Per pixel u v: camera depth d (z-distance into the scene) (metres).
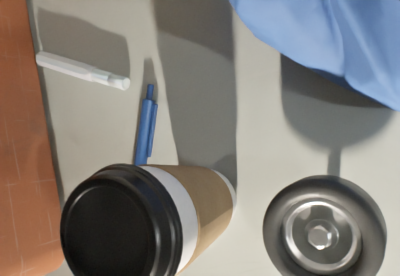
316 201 0.192
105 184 0.171
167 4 0.279
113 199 0.172
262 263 0.249
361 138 0.218
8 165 0.293
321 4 0.177
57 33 0.336
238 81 0.254
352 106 0.220
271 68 0.242
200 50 0.267
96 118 0.316
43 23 0.345
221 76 0.260
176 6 0.276
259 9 0.180
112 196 0.172
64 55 0.333
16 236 0.286
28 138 0.313
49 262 0.309
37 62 0.333
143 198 0.163
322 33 0.184
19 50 0.324
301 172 0.235
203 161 0.268
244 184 0.253
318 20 0.181
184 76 0.274
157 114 0.286
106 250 0.174
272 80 0.242
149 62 0.289
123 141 0.303
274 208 0.198
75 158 0.329
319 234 0.189
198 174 0.218
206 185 0.212
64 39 0.332
